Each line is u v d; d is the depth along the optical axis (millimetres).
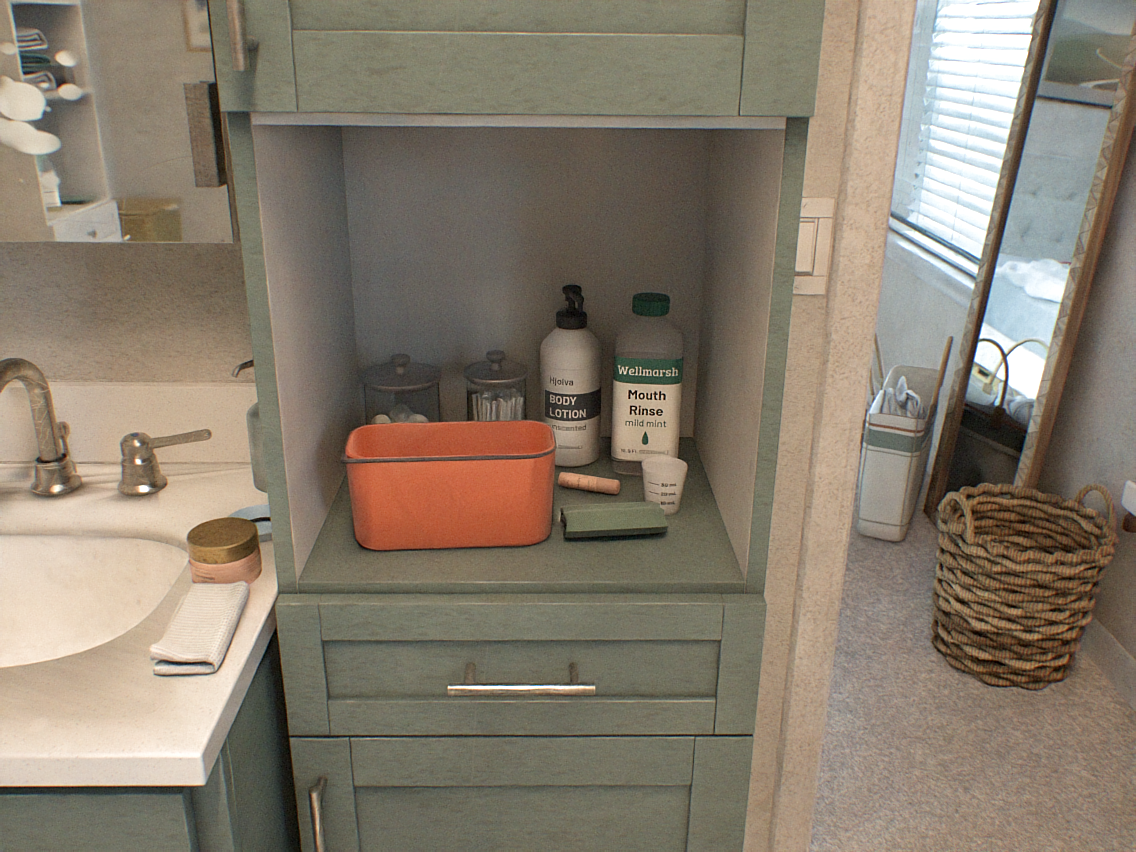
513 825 1013
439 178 1138
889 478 2876
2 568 1153
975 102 3182
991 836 1875
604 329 1205
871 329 1213
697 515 1055
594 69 745
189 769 757
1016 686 2299
